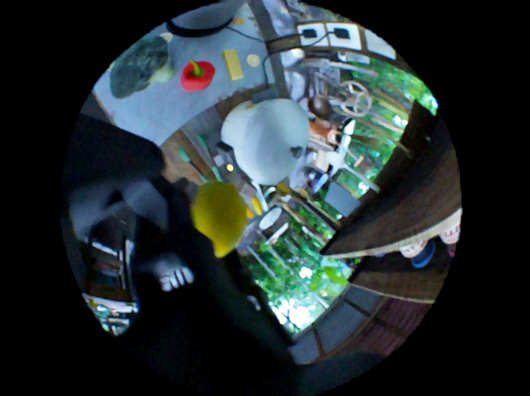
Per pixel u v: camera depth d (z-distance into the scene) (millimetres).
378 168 1919
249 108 207
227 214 75
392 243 103
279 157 270
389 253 289
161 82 88
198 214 67
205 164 344
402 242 78
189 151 279
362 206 346
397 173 148
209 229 67
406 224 83
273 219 1199
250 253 3904
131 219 722
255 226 2949
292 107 202
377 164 1977
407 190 111
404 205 109
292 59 658
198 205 69
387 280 188
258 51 146
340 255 345
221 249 74
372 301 427
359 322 346
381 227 177
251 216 669
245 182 382
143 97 89
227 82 200
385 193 234
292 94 1110
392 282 153
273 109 186
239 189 388
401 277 122
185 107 187
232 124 236
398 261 191
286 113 202
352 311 559
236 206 83
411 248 82
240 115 218
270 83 266
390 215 158
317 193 3668
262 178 303
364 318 340
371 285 265
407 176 121
